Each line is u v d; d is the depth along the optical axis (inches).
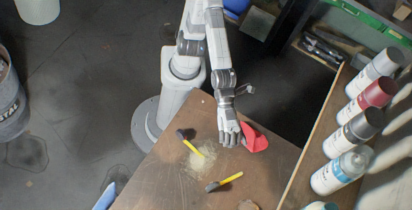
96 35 112.38
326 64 113.98
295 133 109.71
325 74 122.06
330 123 40.86
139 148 97.40
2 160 90.56
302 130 110.63
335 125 40.86
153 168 61.05
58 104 100.08
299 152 67.38
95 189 91.79
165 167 61.51
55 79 103.26
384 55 36.81
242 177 63.19
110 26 114.83
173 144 63.60
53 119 97.90
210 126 66.45
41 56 105.69
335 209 29.67
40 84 101.72
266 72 117.84
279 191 63.26
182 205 59.17
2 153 91.33
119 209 57.07
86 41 110.76
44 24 110.77
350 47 118.94
